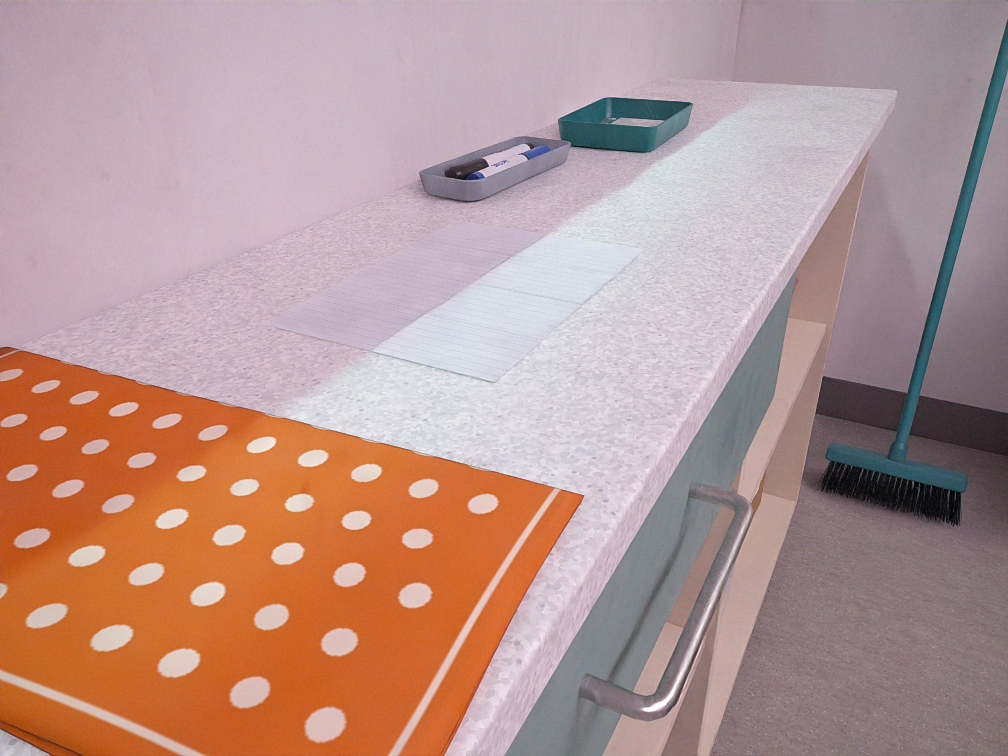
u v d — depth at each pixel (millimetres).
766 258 588
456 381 428
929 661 1366
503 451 368
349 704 242
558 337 474
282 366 446
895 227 1801
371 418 395
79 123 481
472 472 350
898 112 1702
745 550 1470
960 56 1610
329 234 651
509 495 333
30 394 416
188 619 275
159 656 260
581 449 369
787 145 910
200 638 267
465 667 254
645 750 761
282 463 357
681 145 920
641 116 1028
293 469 353
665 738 778
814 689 1316
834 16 1681
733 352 473
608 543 317
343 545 308
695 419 417
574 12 1036
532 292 535
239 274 573
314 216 681
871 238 1835
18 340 477
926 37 1622
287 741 231
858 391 2000
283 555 303
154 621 274
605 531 318
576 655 326
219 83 564
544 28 973
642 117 1028
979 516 1704
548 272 567
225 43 561
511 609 275
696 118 1058
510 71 923
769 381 682
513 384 424
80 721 239
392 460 359
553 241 626
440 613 274
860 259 1866
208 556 303
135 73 506
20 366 443
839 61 1712
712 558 834
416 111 777
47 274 483
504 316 500
